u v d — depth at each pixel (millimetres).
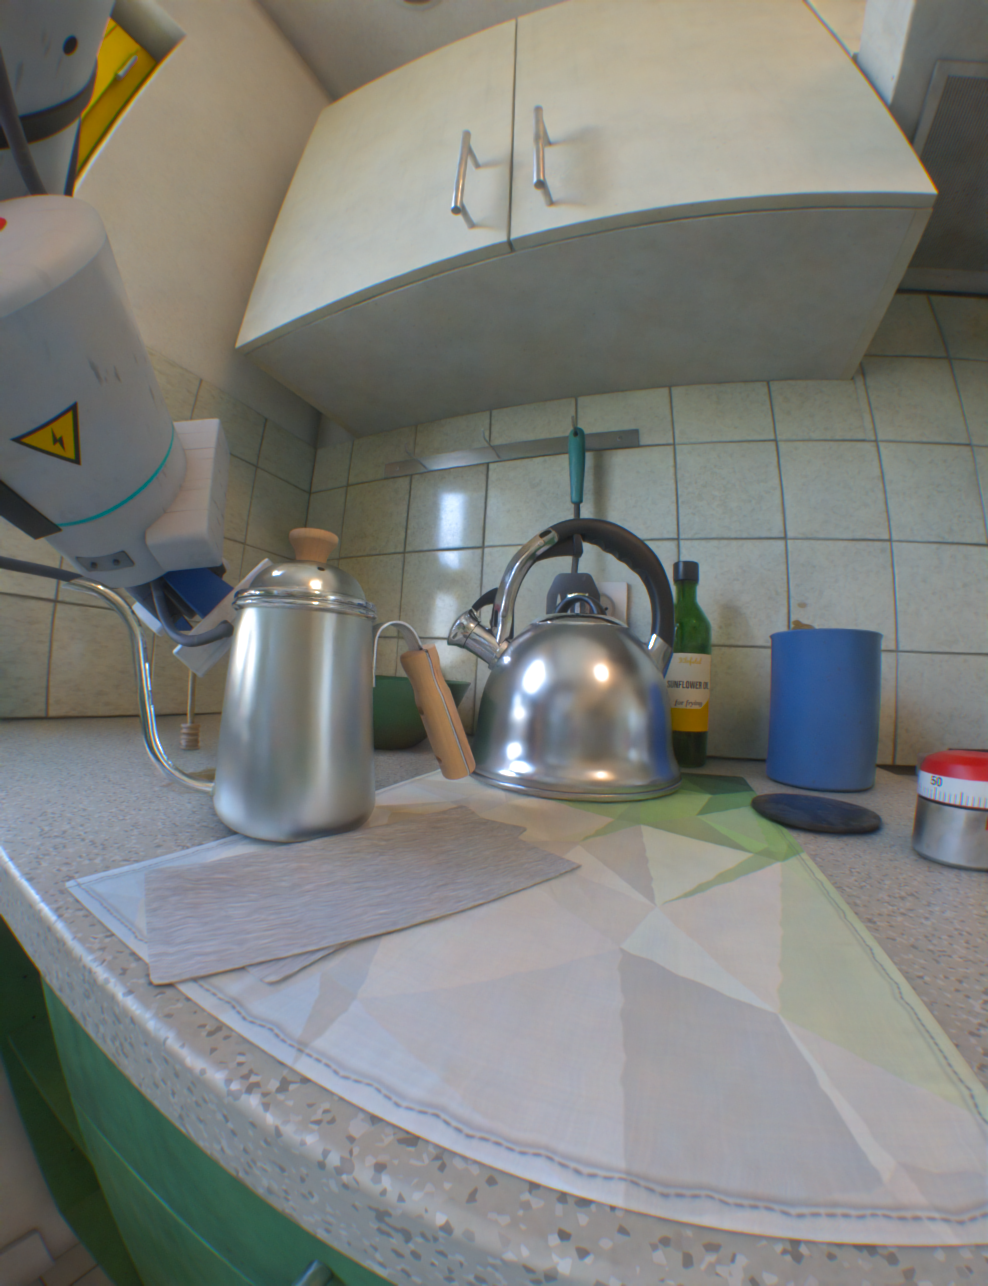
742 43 282
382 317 515
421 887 178
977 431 418
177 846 190
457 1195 53
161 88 409
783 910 154
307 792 209
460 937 144
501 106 415
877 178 236
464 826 257
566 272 425
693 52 308
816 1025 88
